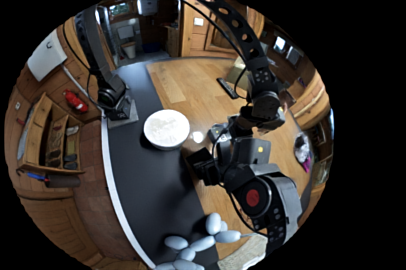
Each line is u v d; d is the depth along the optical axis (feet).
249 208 0.258
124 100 1.162
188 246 0.565
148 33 5.620
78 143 3.311
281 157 1.065
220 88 1.606
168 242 0.612
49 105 1.877
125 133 1.273
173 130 1.027
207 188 0.988
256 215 0.204
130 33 4.917
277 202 0.168
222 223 0.716
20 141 0.838
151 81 1.691
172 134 1.010
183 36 1.768
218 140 0.662
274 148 1.133
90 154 3.466
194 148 1.176
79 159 3.368
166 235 0.771
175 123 1.059
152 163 1.117
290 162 1.010
